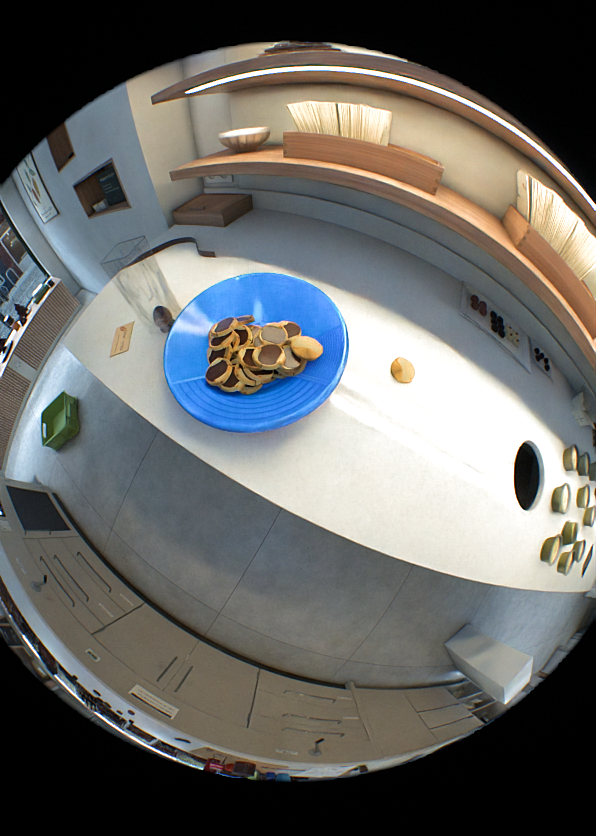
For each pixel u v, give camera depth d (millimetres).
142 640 586
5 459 1184
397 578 1082
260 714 384
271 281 471
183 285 557
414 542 361
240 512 1228
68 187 388
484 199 288
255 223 663
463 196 326
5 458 1184
